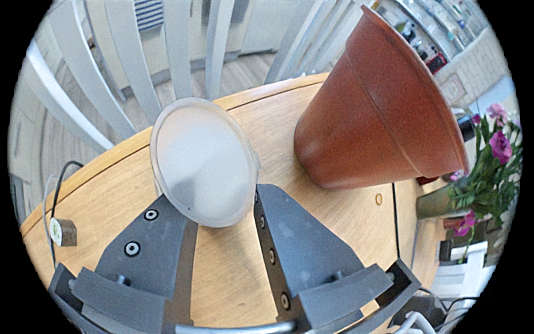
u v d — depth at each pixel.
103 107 0.211
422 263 0.203
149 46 0.617
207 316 0.092
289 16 1.011
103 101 0.201
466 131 0.177
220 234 0.132
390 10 0.998
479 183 0.082
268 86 0.223
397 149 0.076
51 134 0.436
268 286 0.124
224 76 1.153
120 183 0.114
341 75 0.102
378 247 0.178
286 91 0.230
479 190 0.083
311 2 0.276
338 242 0.059
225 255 0.126
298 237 0.061
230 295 0.110
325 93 0.126
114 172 0.114
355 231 0.176
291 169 0.180
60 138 0.492
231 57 1.211
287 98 0.219
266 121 0.193
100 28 0.293
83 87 0.138
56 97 0.084
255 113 0.192
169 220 0.058
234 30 0.905
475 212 0.087
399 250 0.183
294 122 0.206
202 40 0.836
